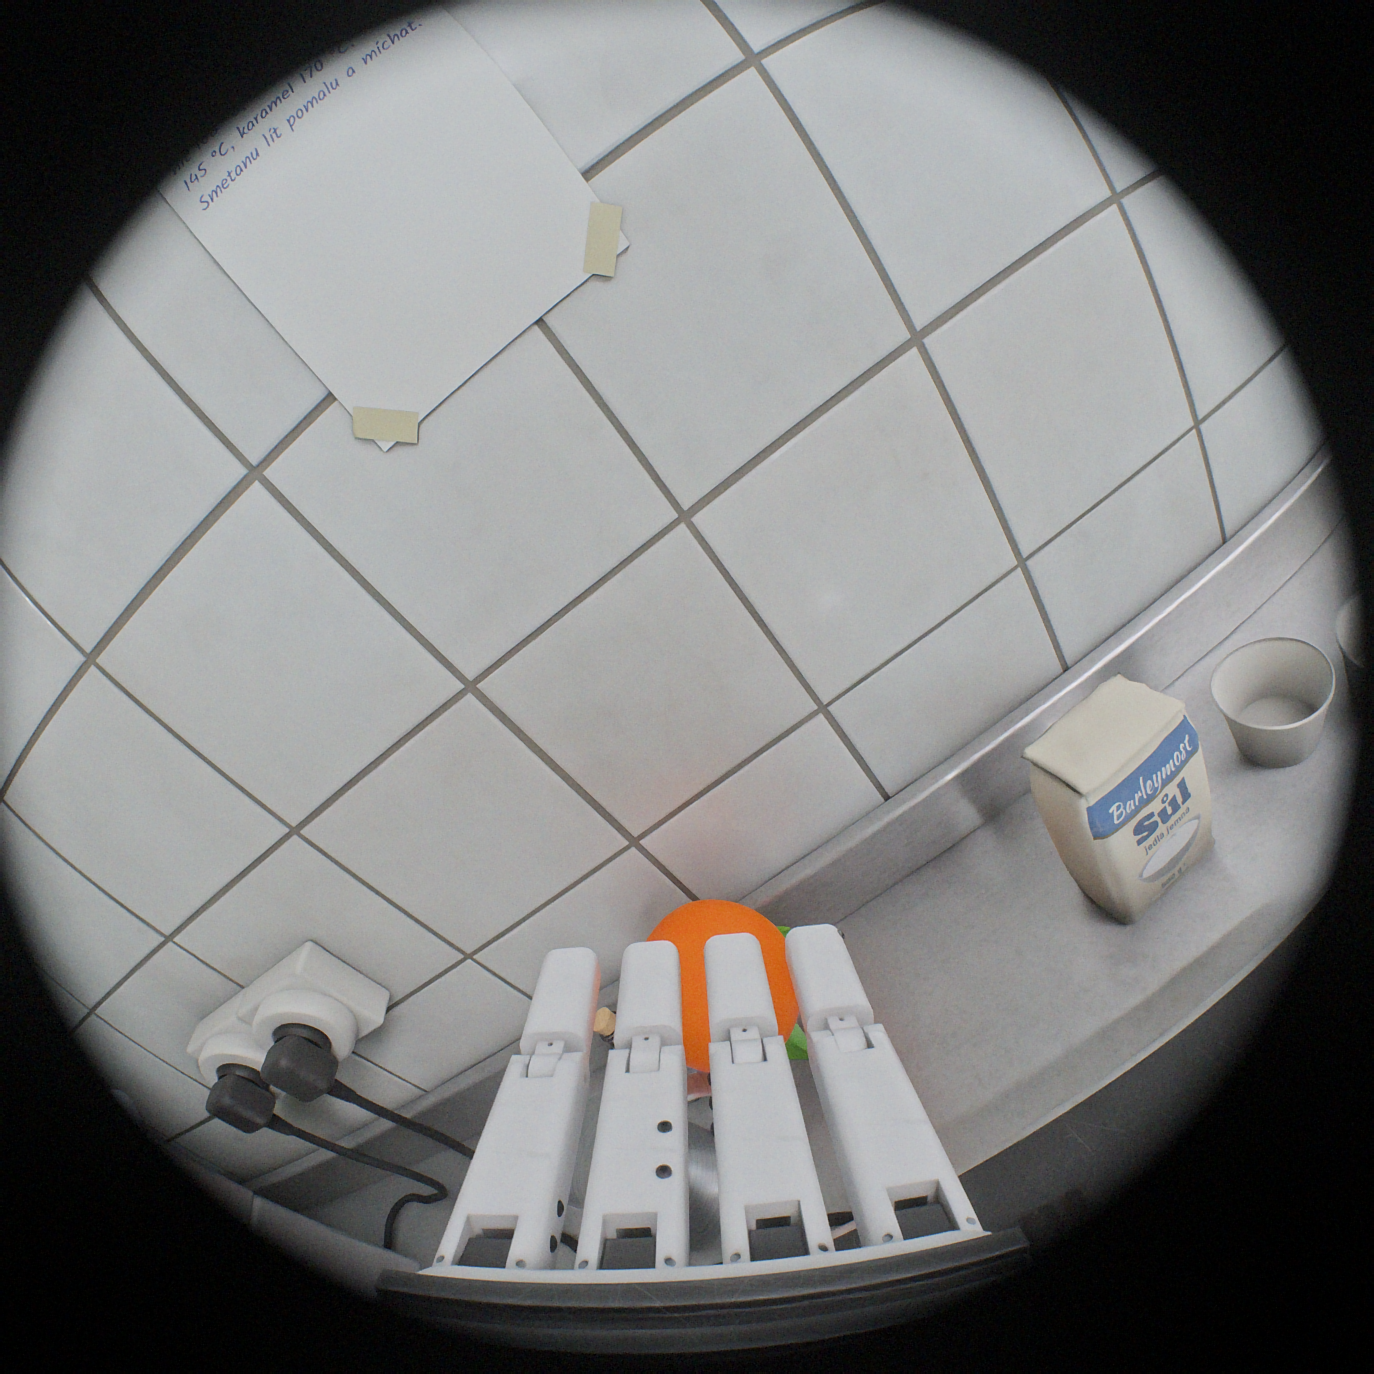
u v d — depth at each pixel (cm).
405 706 33.3
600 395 28.5
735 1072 10.4
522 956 42.2
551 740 35.6
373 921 39.1
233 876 36.1
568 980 13.5
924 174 26.2
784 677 36.2
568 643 33.3
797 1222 7.6
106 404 24.7
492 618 32.0
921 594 35.3
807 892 41.3
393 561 30.0
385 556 29.9
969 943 36.2
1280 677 32.1
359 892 37.9
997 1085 29.3
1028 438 32.4
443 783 35.6
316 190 22.9
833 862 40.5
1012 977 33.0
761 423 30.1
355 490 28.4
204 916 37.0
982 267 28.3
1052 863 36.4
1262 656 32.2
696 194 25.4
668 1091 10.1
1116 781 26.0
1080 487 34.1
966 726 39.9
